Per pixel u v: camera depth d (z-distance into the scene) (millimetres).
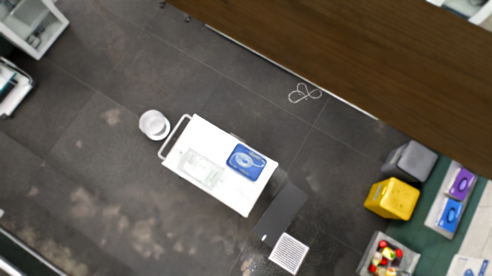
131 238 3705
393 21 451
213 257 3649
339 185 3841
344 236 3697
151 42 4324
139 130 4023
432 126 541
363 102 597
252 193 2960
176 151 3061
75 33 4364
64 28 4381
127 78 4197
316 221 3740
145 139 3993
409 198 3292
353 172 3878
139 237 3707
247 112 4073
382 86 520
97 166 3913
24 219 3764
